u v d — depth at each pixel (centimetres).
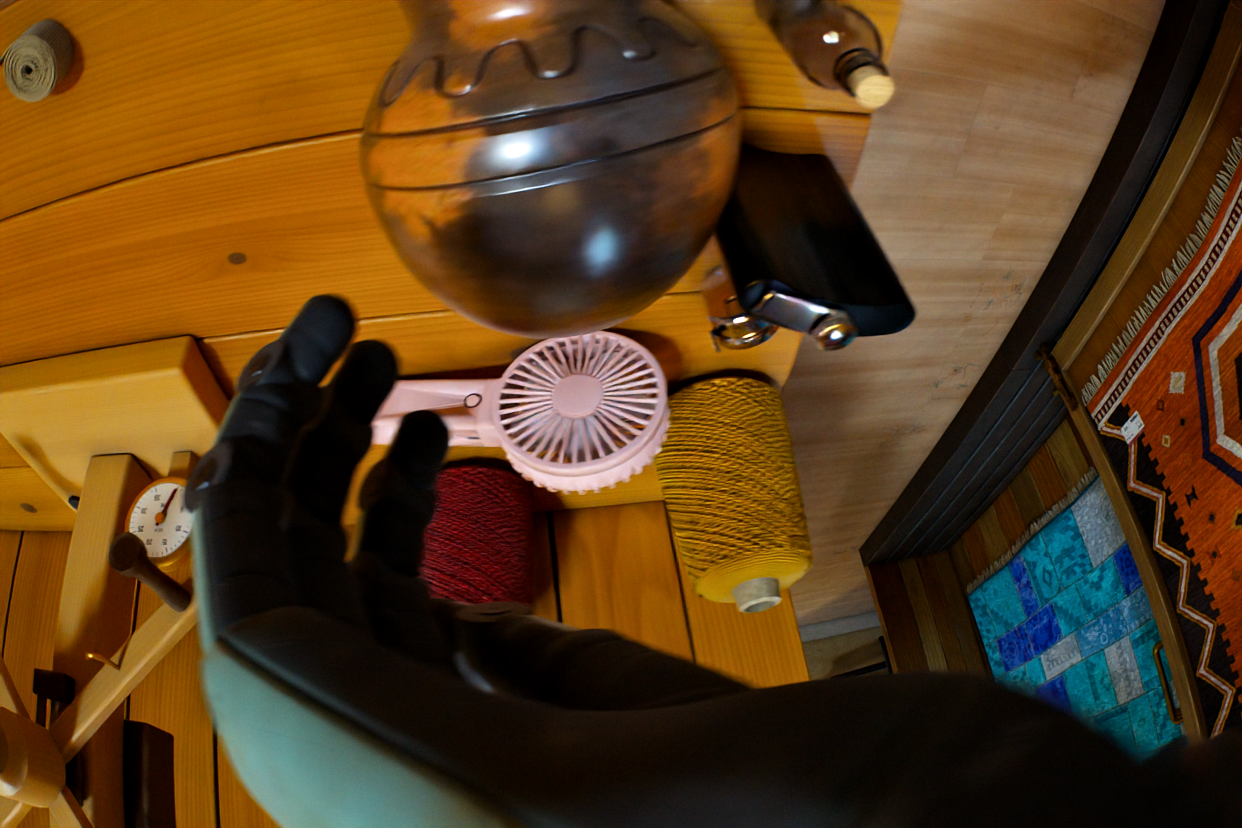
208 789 46.4
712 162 22.4
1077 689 188.4
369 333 43.8
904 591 275.2
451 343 45.9
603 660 10.4
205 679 6.5
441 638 12.7
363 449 15.0
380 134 21.5
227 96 28.1
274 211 34.6
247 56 26.7
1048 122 117.6
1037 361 173.9
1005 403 189.8
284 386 12.6
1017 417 198.4
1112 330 141.8
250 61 27.0
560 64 19.0
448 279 23.2
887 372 183.2
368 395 15.0
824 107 34.6
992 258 150.7
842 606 357.1
